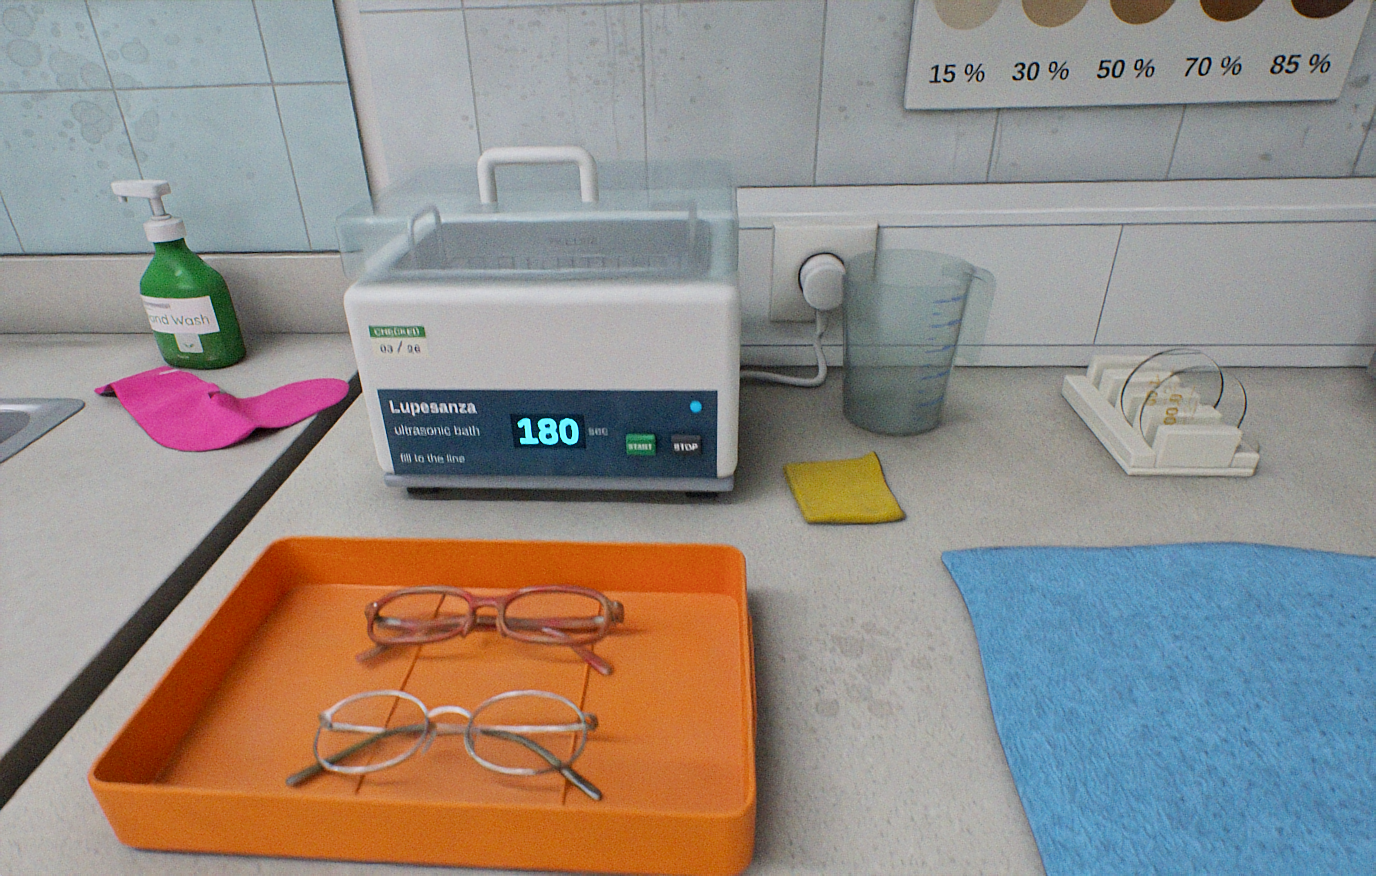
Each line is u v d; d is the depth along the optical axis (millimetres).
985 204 667
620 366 491
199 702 389
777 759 364
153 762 357
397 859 321
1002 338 701
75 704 424
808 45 686
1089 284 673
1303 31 643
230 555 510
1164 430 541
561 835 306
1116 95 674
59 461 622
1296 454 573
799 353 722
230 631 413
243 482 586
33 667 430
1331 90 661
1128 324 687
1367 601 433
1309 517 508
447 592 425
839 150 724
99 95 750
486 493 563
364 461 607
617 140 735
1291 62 653
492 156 470
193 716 384
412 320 487
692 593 452
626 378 494
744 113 716
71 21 721
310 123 748
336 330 836
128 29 721
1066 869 309
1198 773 345
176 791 312
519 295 476
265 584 445
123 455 627
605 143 737
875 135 716
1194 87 667
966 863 319
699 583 449
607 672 401
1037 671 396
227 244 810
